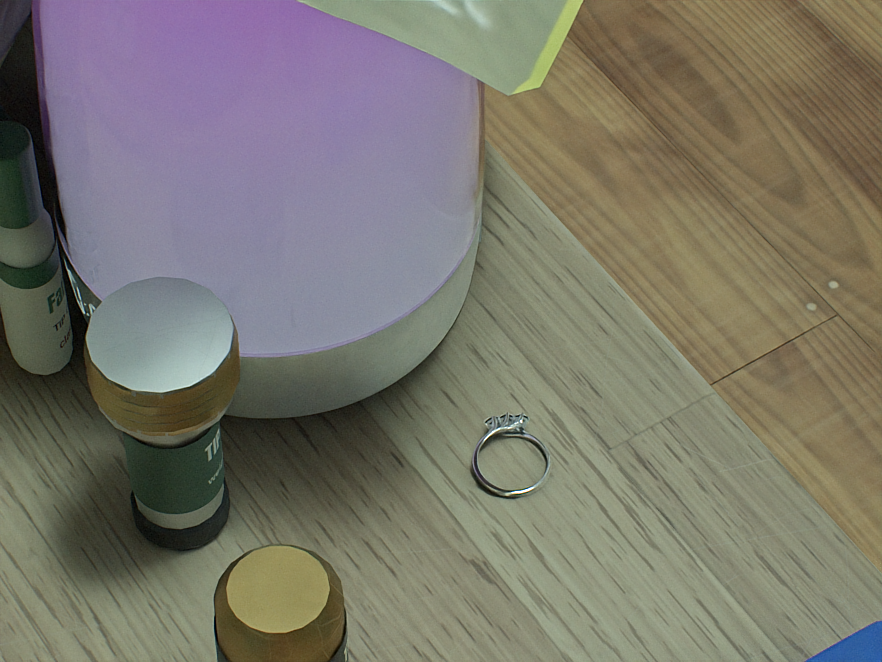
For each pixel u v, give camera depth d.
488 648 0.585
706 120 1.879
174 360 0.546
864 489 1.677
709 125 1.876
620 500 0.610
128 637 0.586
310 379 0.601
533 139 1.866
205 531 0.596
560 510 0.608
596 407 0.627
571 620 0.589
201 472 0.579
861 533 1.656
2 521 0.605
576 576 0.597
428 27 0.498
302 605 0.540
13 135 0.574
